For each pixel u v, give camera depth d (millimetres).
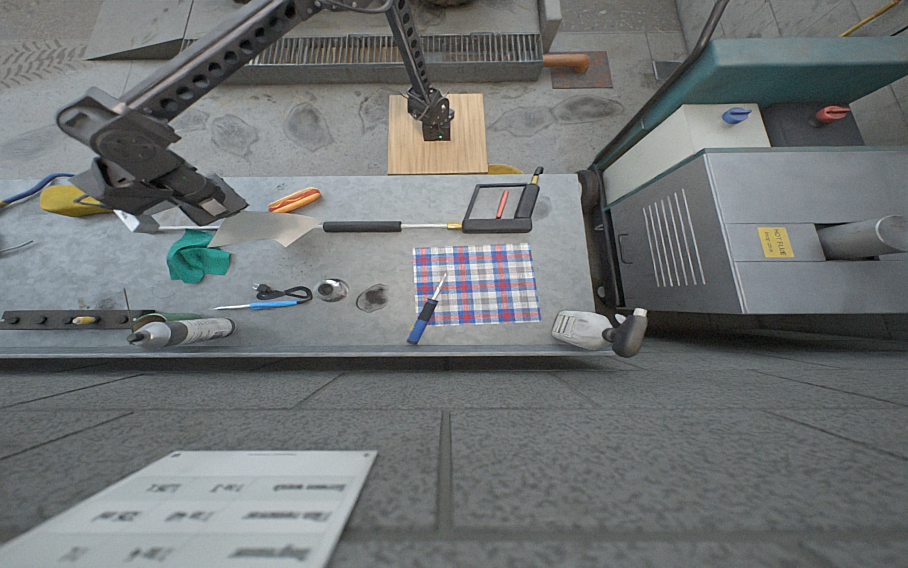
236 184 789
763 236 754
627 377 572
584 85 1868
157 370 656
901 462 269
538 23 1798
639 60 1918
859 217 764
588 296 708
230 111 1855
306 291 715
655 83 1873
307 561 166
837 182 789
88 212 756
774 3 1422
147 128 322
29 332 701
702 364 682
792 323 1365
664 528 194
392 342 687
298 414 393
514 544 181
